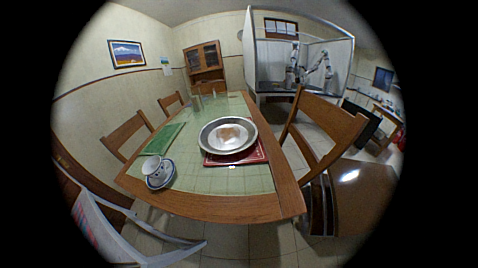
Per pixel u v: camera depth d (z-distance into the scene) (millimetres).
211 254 336
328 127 224
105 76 396
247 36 870
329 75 706
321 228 245
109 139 285
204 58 1686
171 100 954
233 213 156
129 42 517
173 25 1172
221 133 395
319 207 374
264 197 175
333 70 837
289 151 1082
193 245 296
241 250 355
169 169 266
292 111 478
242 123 426
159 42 1085
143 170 203
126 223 387
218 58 1690
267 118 1867
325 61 688
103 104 448
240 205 169
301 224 403
